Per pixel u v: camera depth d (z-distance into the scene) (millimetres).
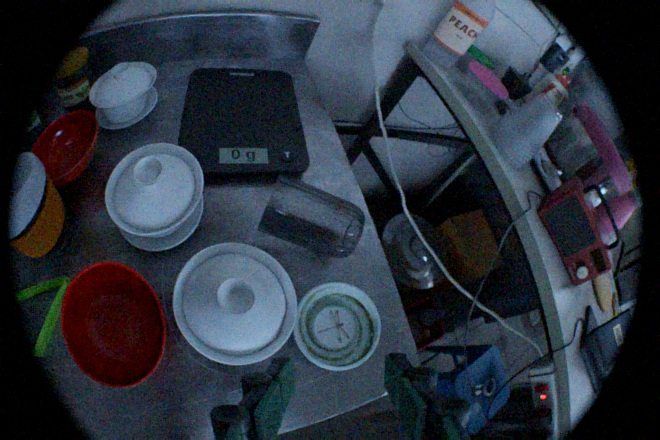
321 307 303
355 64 585
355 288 310
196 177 255
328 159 402
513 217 395
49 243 181
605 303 415
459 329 1393
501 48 568
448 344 1332
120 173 227
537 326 1659
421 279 1016
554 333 325
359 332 305
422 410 91
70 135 250
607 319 423
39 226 156
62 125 231
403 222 1093
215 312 200
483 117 458
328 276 330
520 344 1523
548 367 315
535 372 338
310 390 269
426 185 1440
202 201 285
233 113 357
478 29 389
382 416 1069
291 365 159
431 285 1032
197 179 254
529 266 390
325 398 270
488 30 502
